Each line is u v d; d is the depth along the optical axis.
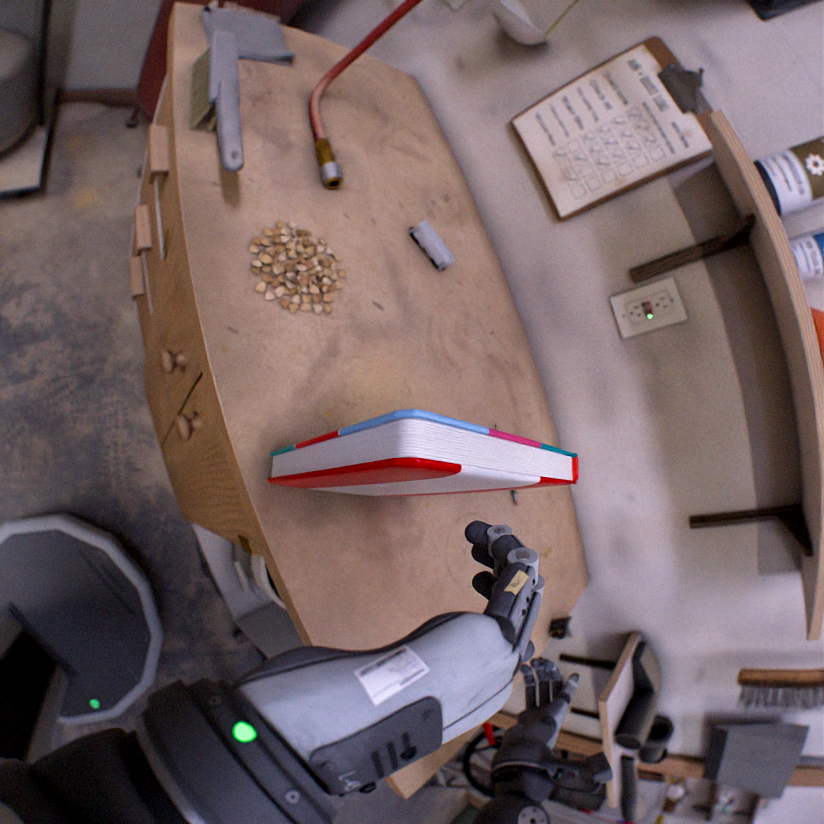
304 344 0.369
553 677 0.364
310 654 0.090
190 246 0.301
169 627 0.861
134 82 0.864
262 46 0.382
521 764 0.247
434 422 0.185
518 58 0.497
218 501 0.453
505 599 0.118
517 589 0.122
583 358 0.608
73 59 0.600
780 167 0.237
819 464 0.256
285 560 0.312
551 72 0.471
